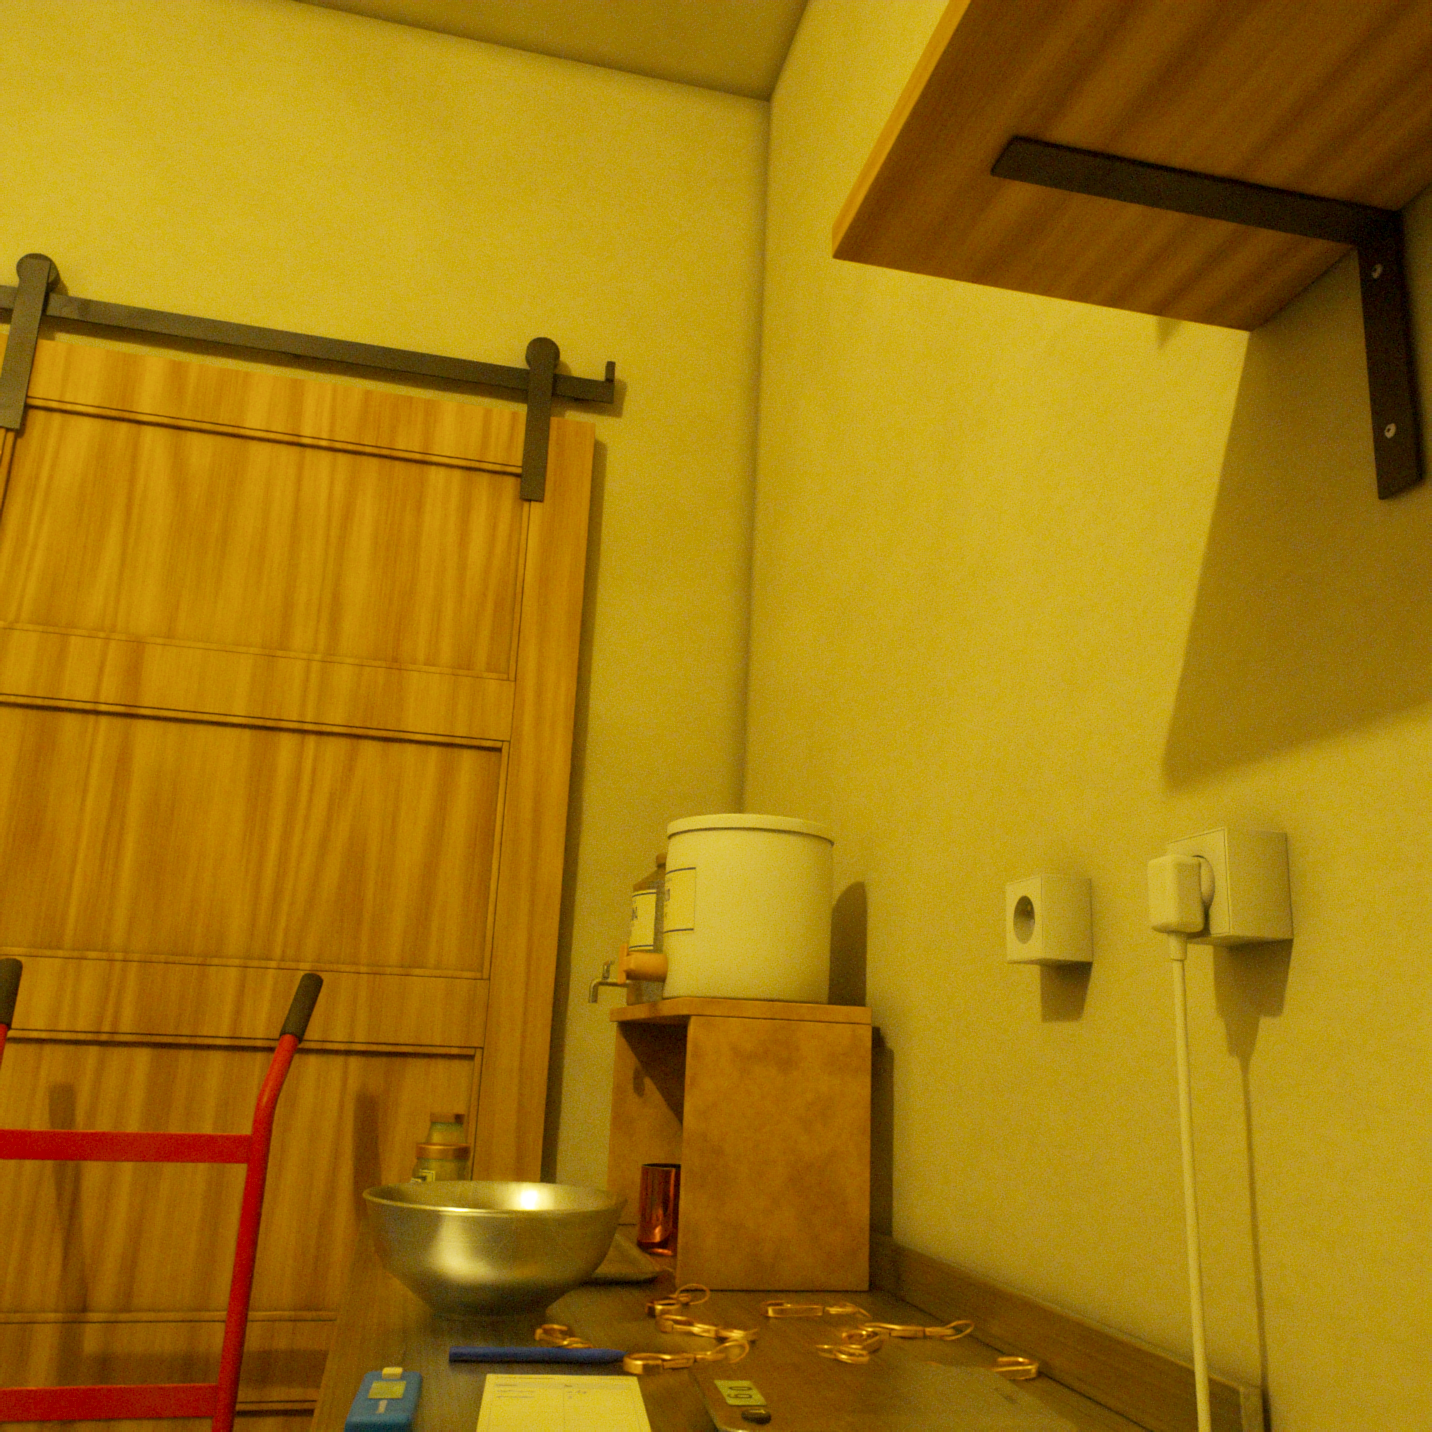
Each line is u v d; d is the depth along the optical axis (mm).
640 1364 929
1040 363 1213
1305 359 830
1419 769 700
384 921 1987
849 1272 1309
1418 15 619
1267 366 869
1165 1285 880
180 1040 1874
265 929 1945
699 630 2251
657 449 2314
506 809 2055
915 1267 1245
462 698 2081
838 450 1836
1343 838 752
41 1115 1823
